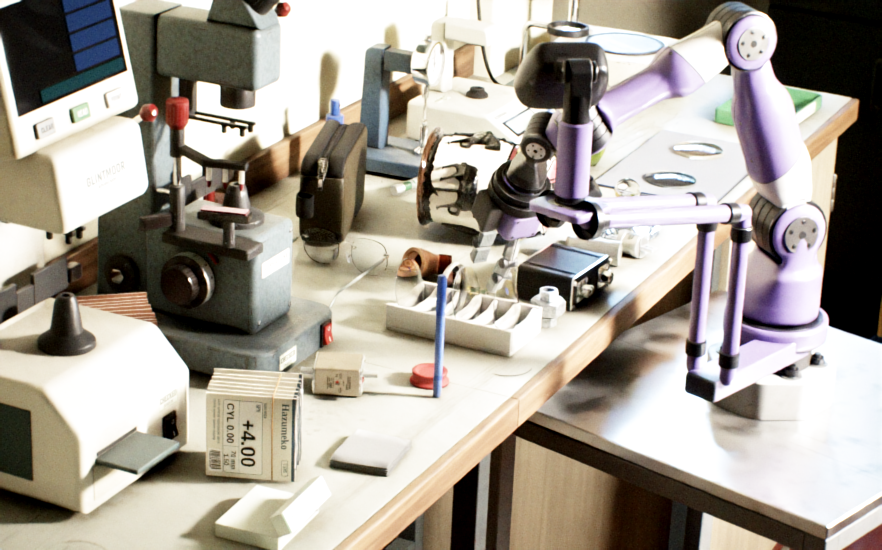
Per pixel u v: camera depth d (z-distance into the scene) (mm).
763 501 2280
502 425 2277
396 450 2162
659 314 3074
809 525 2246
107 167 1994
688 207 2217
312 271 2621
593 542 3240
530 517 3276
